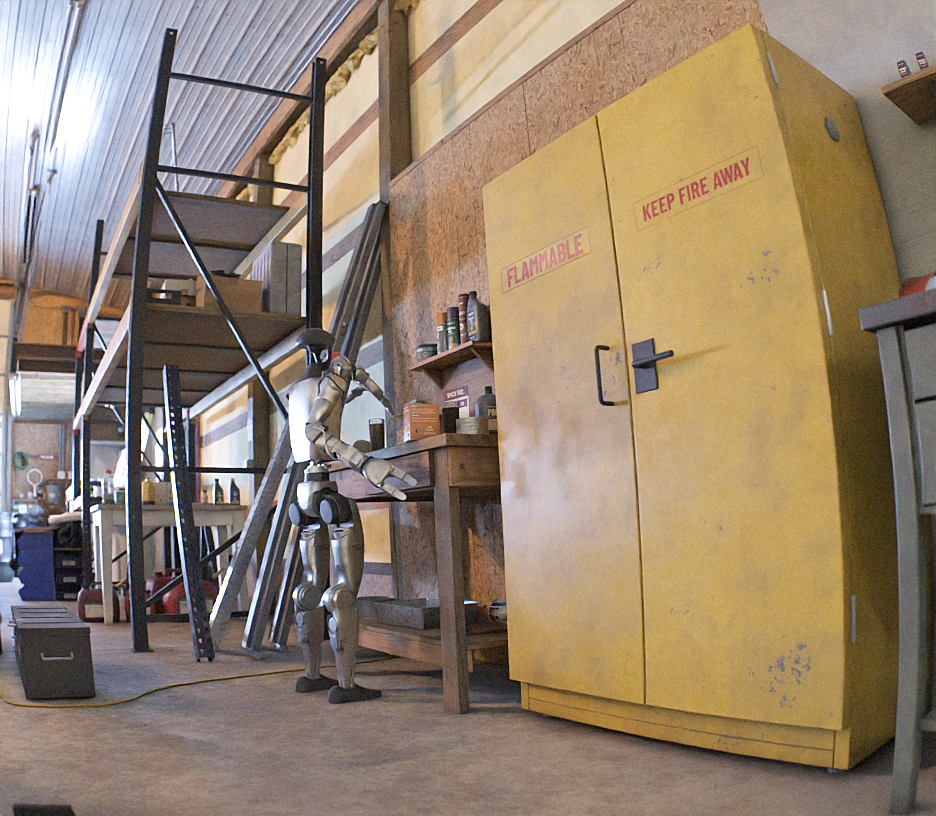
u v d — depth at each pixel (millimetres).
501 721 2085
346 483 2929
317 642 2640
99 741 1784
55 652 2253
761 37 1442
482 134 3269
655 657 1655
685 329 1628
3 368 10051
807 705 1291
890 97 1440
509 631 2136
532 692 2092
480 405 2574
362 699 2444
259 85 5651
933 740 1317
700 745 1558
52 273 9926
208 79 4059
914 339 1078
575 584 1908
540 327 2071
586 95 2670
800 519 1352
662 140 1681
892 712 1344
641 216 1746
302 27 4922
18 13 4535
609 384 1834
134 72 5417
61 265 9620
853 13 1668
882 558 1361
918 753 1015
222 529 5434
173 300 3892
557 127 2818
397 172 4082
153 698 2387
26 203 7778
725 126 1515
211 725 2057
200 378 5650
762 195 1439
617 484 1798
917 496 1070
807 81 1531
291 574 3635
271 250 4269
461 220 3394
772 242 1421
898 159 1610
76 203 7787
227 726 2055
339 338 3773
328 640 3944
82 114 6028
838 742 1253
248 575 6436
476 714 2189
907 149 1583
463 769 1642
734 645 1465
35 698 2217
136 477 3558
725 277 1530
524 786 1493
